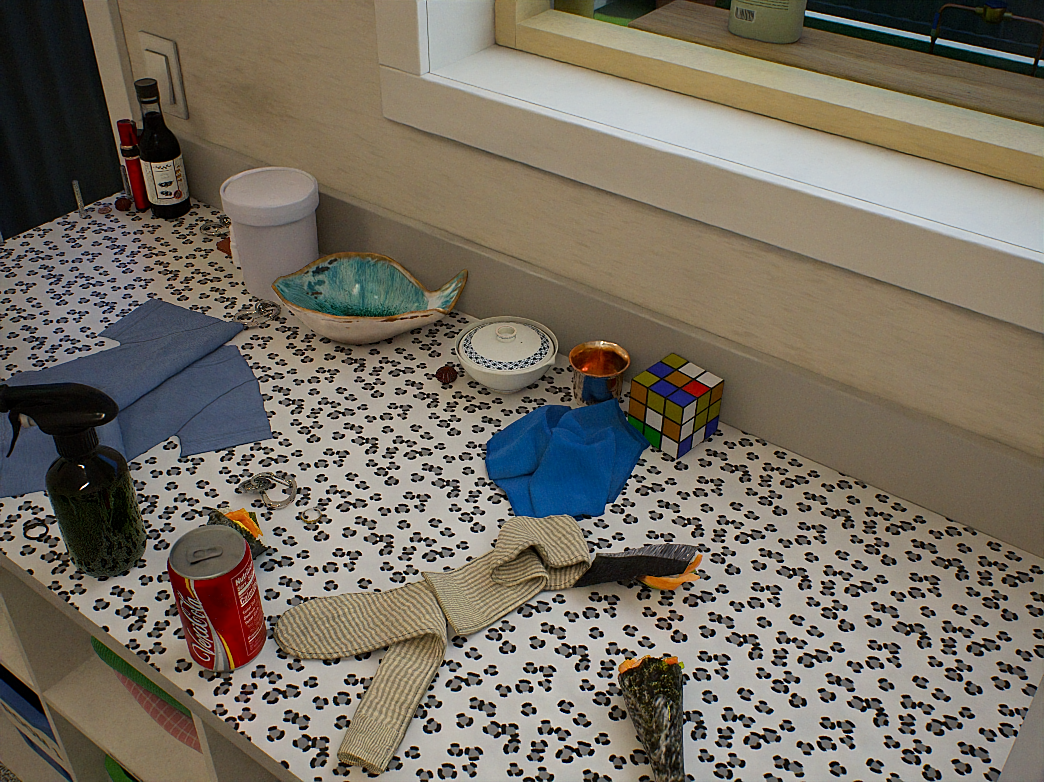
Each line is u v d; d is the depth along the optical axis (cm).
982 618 98.1
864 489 112.1
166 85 154.5
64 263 147.6
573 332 128.2
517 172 124.0
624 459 115.3
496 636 95.8
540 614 97.9
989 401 101.9
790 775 84.9
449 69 125.6
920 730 88.4
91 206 161.2
